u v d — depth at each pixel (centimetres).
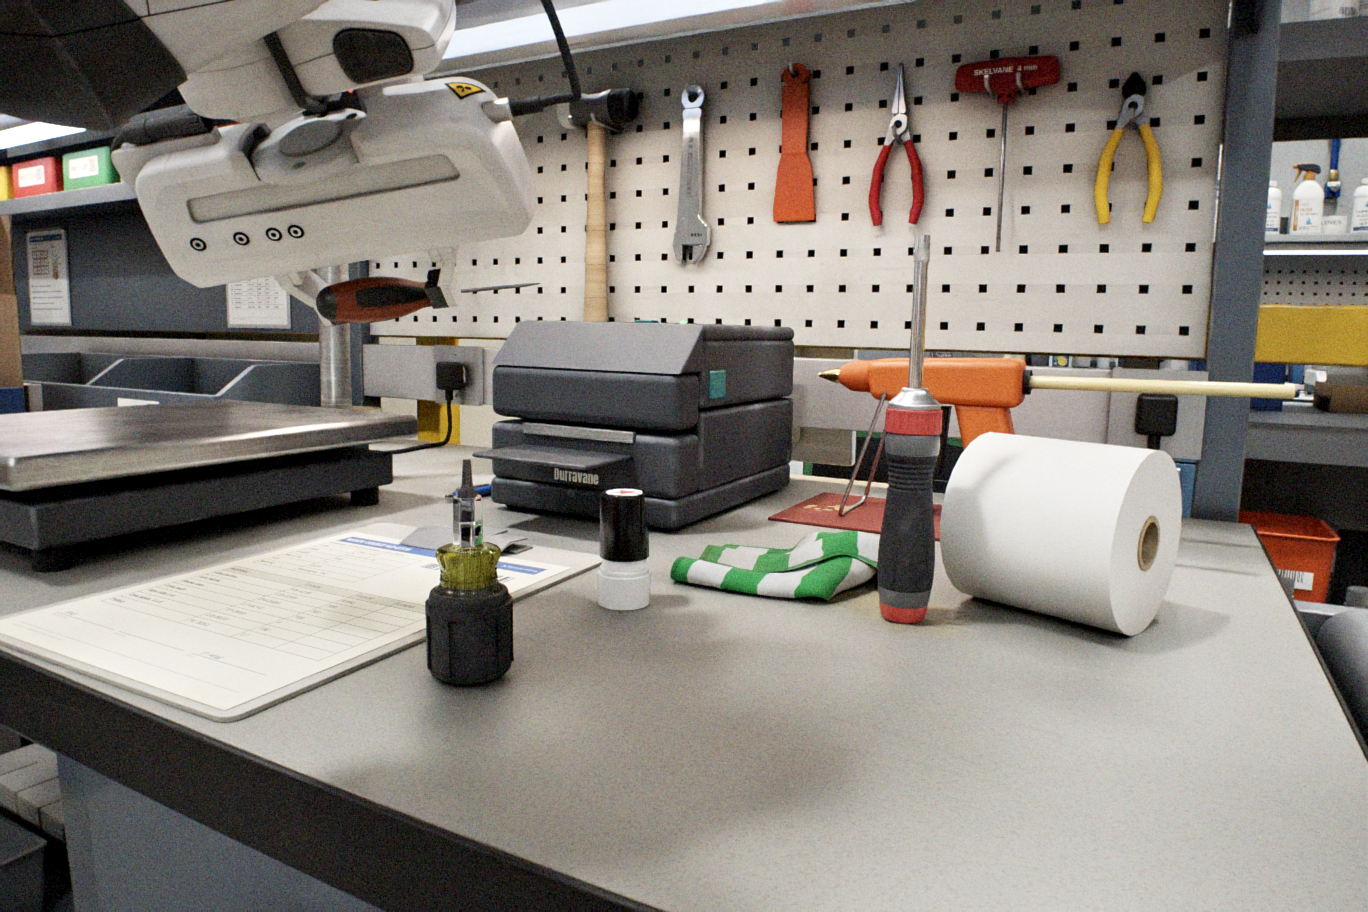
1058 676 44.1
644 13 82.8
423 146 41.5
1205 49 80.5
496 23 90.2
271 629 47.7
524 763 34.4
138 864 47.0
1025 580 50.5
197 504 66.6
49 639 45.0
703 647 47.6
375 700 39.8
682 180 106.1
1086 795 32.5
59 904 121.9
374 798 31.5
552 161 116.5
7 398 123.0
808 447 137.5
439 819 30.2
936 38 91.9
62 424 71.3
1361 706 45.8
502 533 68.3
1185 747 36.3
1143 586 50.2
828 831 30.0
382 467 82.9
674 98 107.1
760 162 102.8
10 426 69.3
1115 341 87.2
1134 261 85.5
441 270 48.9
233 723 37.0
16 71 23.7
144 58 25.6
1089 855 28.6
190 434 66.3
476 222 45.8
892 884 27.1
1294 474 301.9
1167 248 84.0
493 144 42.3
